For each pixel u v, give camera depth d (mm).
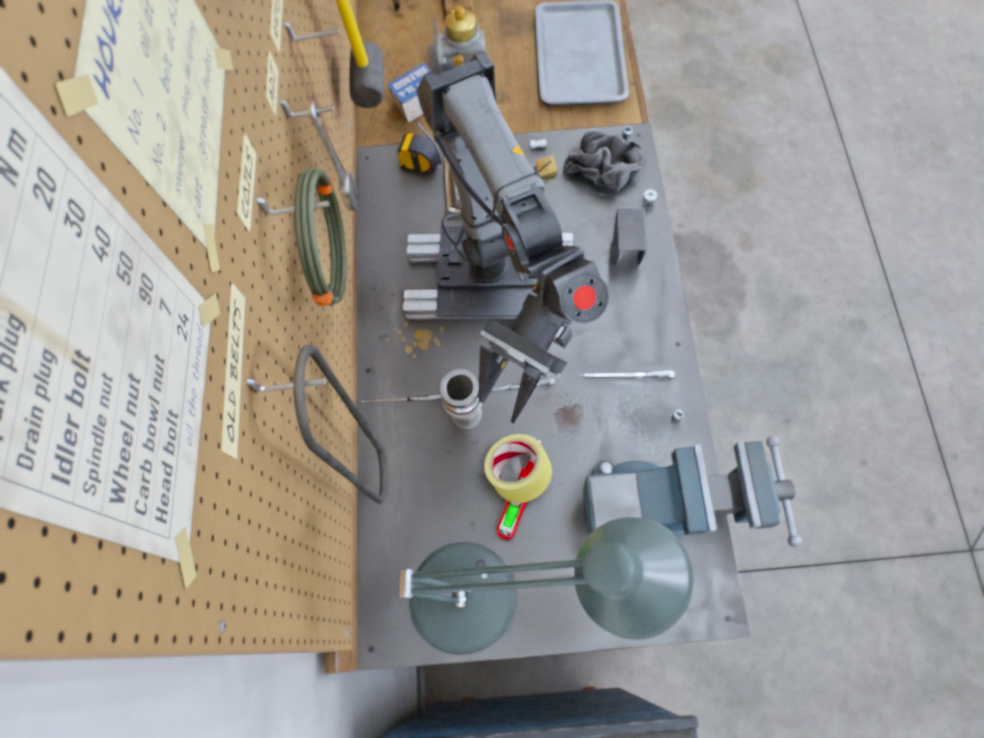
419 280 1329
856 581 1961
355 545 1135
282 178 828
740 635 1085
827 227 2381
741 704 1856
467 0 1550
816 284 2304
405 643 1095
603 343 1271
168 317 511
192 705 608
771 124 2546
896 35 2686
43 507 356
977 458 2077
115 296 441
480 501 1173
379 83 1151
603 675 1892
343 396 836
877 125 2532
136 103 488
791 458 2094
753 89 2606
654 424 1212
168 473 491
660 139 2535
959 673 1866
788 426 2131
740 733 1831
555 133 1446
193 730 605
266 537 675
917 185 2433
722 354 2223
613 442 1203
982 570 1961
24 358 351
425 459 1202
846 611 1933
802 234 2374
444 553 1126
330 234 874
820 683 1868
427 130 1458
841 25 2712
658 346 1266
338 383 805
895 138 2509
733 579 1115
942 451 2088
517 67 1514
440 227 1317
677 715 1045
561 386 1243
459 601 1057
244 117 712
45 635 350
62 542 370
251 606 623
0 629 320
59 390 377
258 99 762
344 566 965
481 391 930
